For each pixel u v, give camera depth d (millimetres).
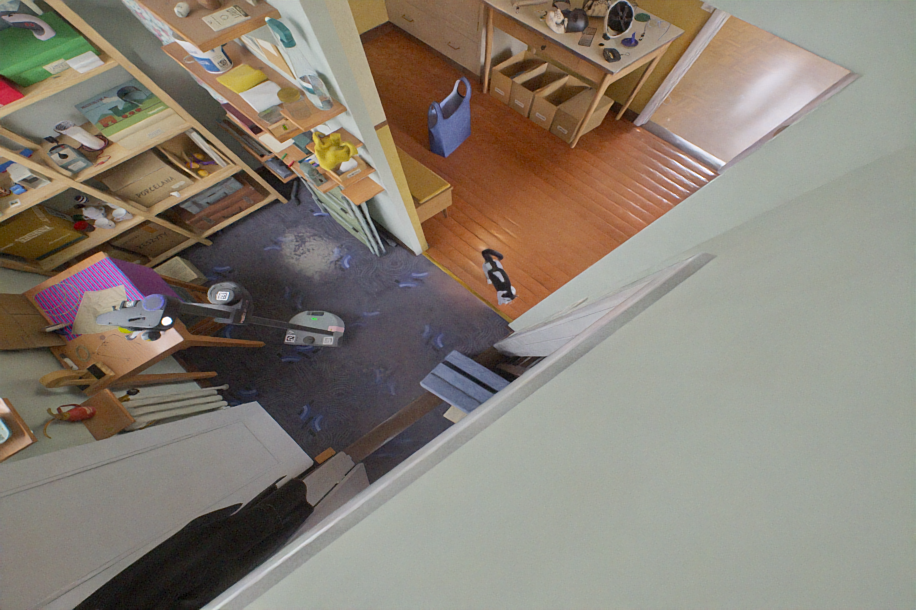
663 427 118
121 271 1666
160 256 2370
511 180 2646
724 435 95
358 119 1059
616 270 703
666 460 101
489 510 144
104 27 1500
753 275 206
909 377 75
